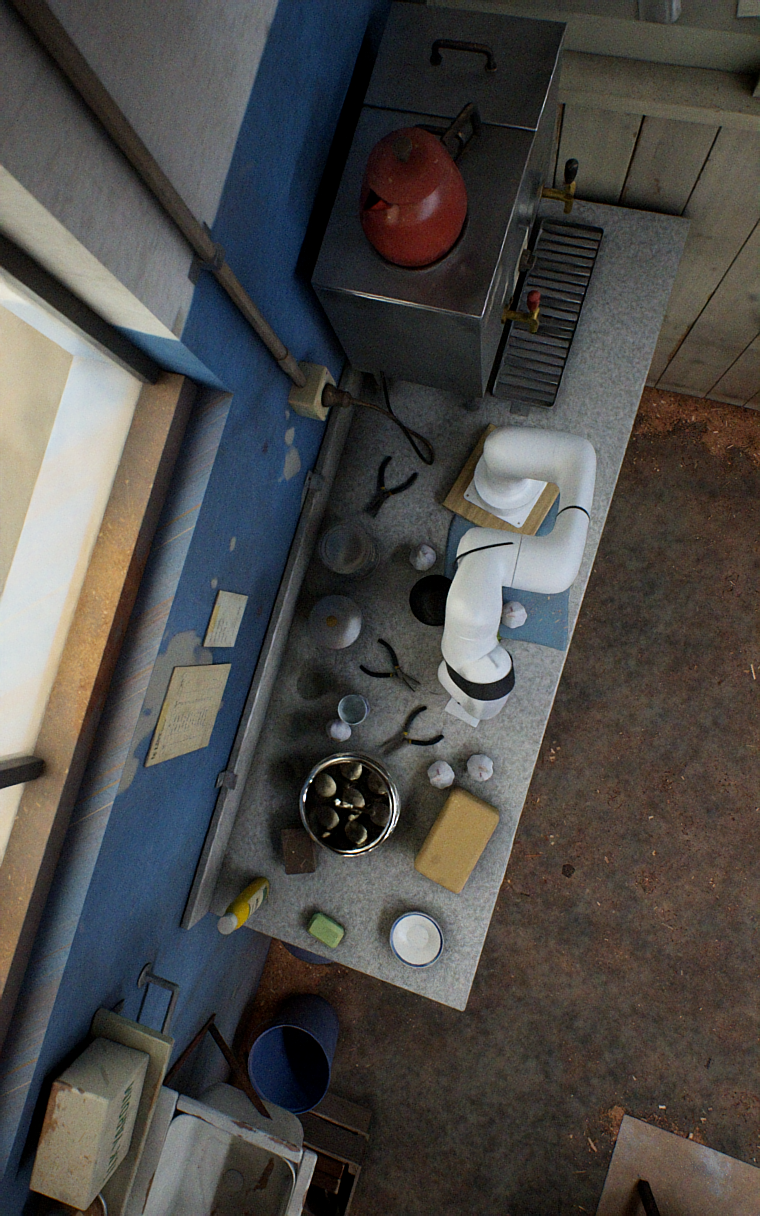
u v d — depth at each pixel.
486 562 0.929
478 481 1.241
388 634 1.347
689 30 1.071
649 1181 1.992
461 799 1.242
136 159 0.575
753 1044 1.971
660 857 2.041
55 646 0.882
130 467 0.879
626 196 1.320
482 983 2.105
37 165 0.504
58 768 0.871
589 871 2.072
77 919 0.898
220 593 1.032
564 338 1.322
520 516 1.294
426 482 1.352
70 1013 0.951
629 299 1.307
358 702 1.343
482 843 1.232
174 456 0.903
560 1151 2.040
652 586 2.090
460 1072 2.100
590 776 2.087
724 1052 1.982
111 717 0.906
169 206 0.637
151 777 0.990
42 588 0.934
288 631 1.368
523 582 0.949
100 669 0.874
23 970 0.899
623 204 1.345
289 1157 1.357
